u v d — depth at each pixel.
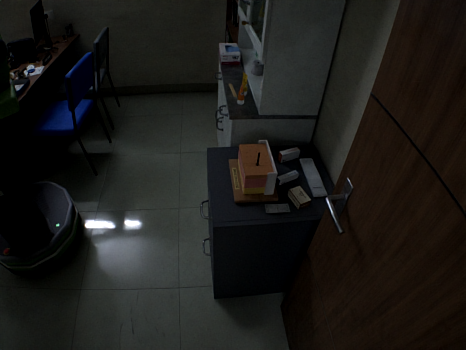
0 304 1.383
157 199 2.085
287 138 1.512
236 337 1.445
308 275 1.130
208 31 2.767
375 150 0.655
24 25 2.346
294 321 1.315
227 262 1.302
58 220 1.566
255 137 1.482
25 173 1.973
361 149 0.718
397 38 0.529
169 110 2.919
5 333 1.271
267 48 1.154
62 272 1.602
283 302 1.509
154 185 2.179
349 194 0.785
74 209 1.736
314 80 1.286
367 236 0.701
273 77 1.254
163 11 2.555
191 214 2.014
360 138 0.720
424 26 0.446
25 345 1.252
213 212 1.145
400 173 0.565
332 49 1.184
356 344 0.733
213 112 2.936
